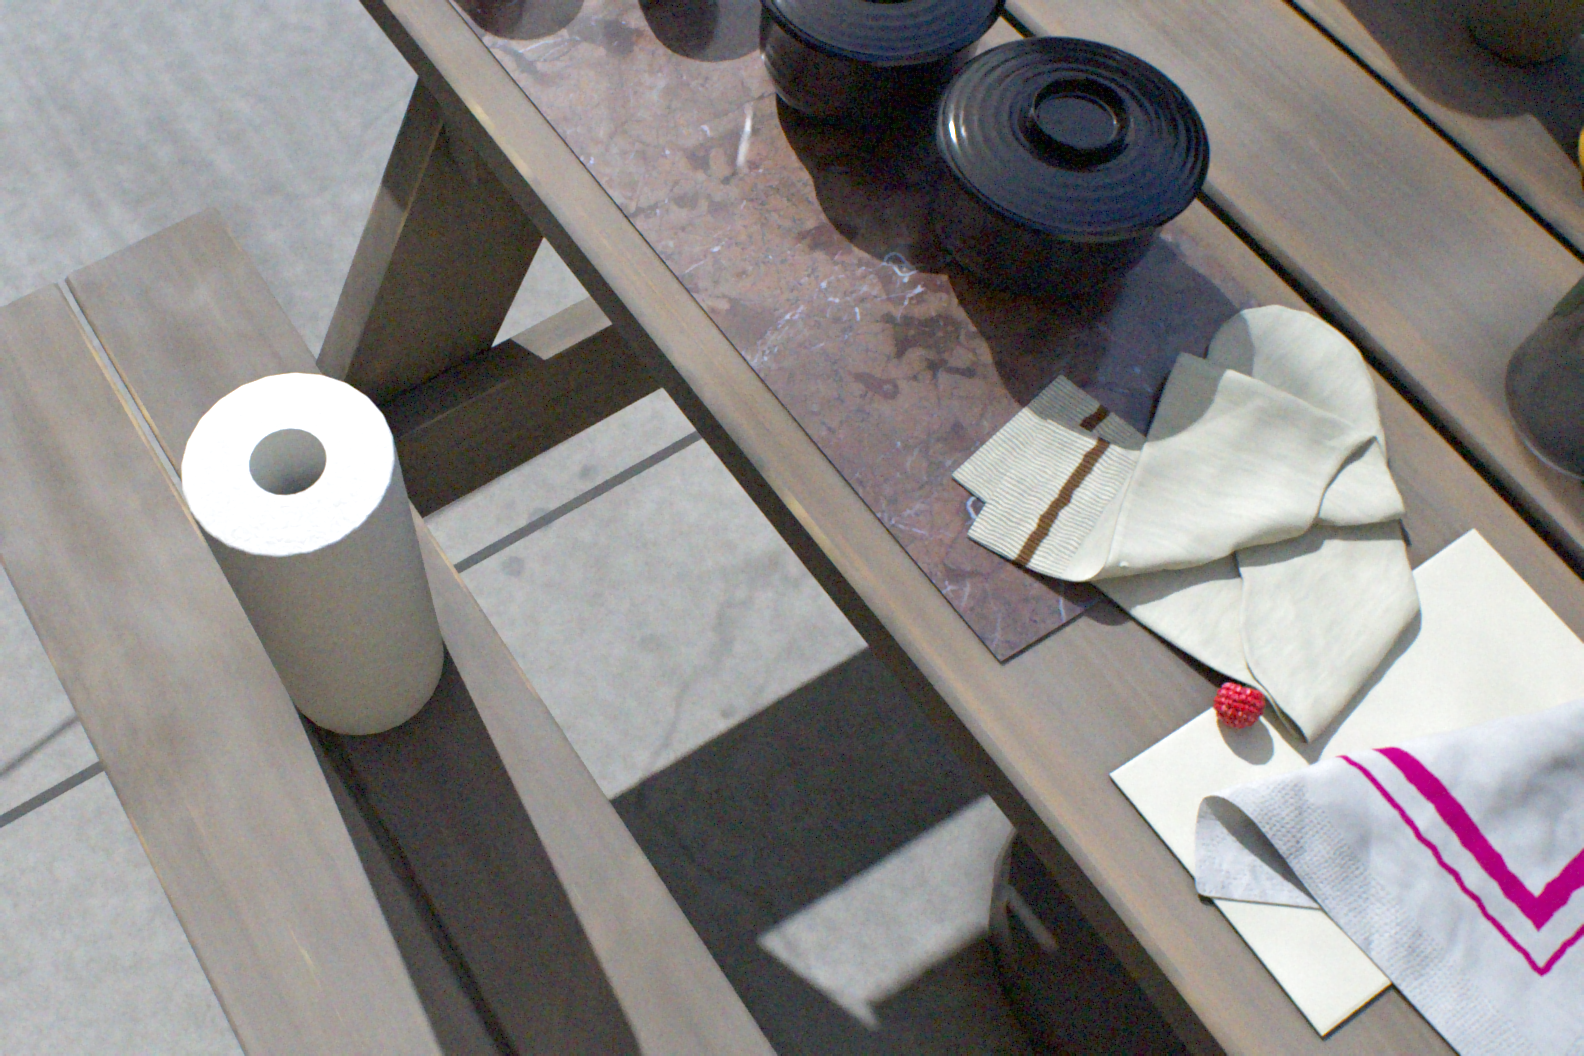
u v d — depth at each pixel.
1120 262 0.690
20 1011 1.349
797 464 0.701
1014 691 0.644
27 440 1.114
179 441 1.106
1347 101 0.782
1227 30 0.809
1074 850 0.614
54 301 1.171
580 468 1.571
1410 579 0.651
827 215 0.764
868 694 1.439
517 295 1.678
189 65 1.865
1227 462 0.676
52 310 1.167
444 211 1.008
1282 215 0.750
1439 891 0.588
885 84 0.730
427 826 0.961
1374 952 0.582
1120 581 0.660
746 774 1.409
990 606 0.661
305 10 1.897
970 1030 1.295
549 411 1.234
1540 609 0.644
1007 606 0.660
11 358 1.149
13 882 1.403
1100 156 0.667
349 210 1.746
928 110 0.758
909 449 0.699
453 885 0.943
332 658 0.865
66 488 1.093
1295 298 0.727
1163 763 0.623
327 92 1.832
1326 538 0.664
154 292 1.170
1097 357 0.716
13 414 1.125
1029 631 0.654
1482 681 0.631
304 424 0.774
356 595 0.801
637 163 0.786
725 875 1.367
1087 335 0.722
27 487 1.095
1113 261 0.686
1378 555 0.659
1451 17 0.807
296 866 0.954
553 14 0.838
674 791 1.406
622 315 0.764
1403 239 0.740
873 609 0.669
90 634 1.038
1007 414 0.704
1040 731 0.635
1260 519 0.654
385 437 0.768
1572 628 0.641
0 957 1.372
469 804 0.966
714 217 0.767
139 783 0.986
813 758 1.413
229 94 1.839
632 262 0.760
